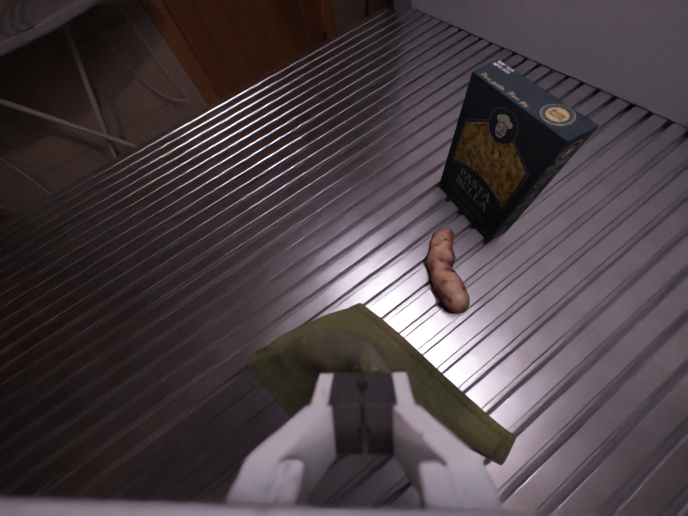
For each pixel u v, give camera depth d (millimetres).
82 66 1041
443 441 57
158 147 612
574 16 458
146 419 370
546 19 491
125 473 334
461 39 621
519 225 398
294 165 522
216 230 483
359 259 414
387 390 76
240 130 596
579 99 486
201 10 1273
